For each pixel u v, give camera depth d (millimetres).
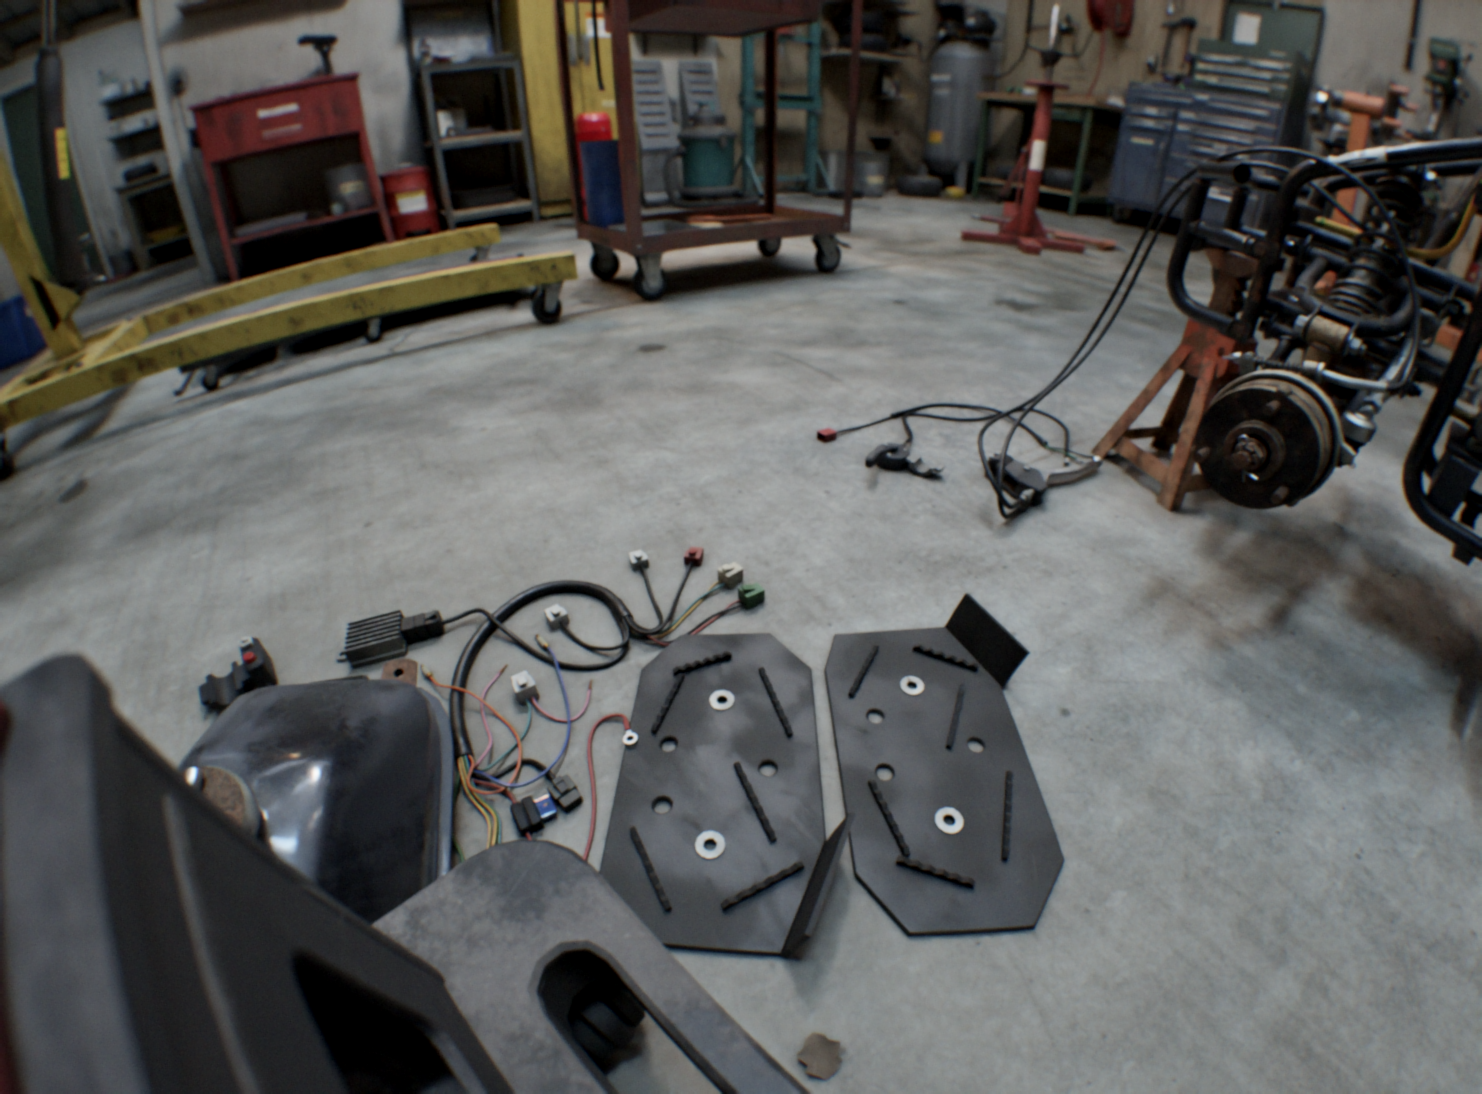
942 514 751
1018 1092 279
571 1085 190
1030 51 3953
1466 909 306
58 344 1034
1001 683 523
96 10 2720
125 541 709
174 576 646
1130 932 349
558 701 515
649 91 3332
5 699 76
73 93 2997
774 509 759
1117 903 366
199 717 477
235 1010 75
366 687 404
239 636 566
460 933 236
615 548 694
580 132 2767
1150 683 525
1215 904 356
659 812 433
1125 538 711
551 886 256
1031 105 3943
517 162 3214
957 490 798
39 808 61
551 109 2843
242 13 2014
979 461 863
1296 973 307
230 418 1052
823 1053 303
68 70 2854
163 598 611
